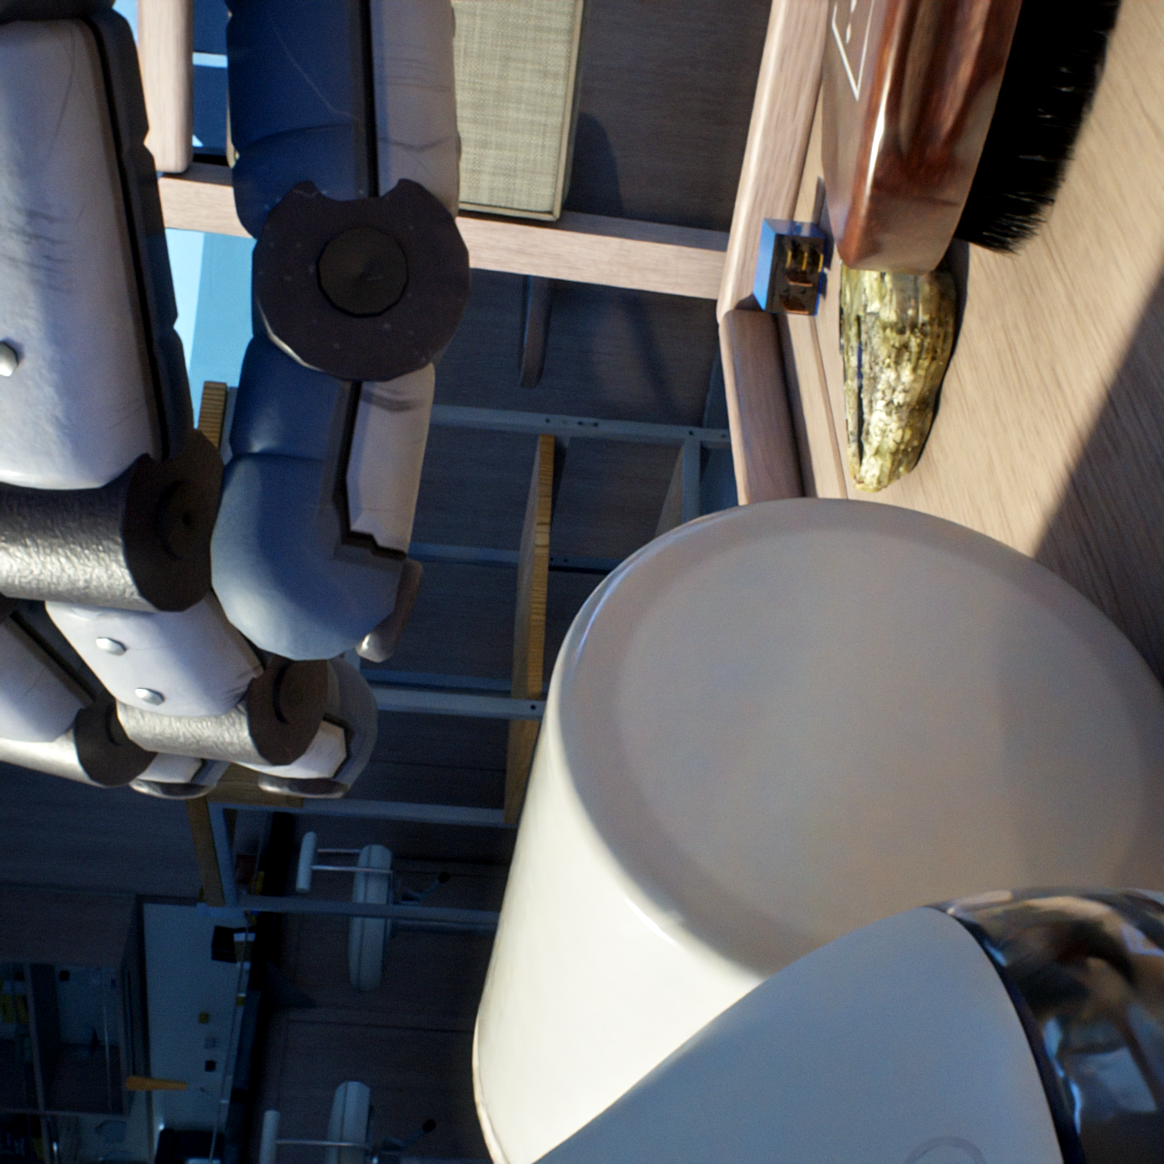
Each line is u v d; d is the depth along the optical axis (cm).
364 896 473.1
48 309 12.5
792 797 25.1
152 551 13.2
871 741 25.8
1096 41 33.0
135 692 14.6
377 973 477.1
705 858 24.3
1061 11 32.3
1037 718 26.5
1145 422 29.6
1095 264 32.5
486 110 110.5
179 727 15.0
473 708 275.3
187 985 601.7
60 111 12.1
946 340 40.9
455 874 563.9
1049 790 25.7
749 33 405.8
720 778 25.1
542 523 292.6
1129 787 25.9
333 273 12.5
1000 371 37.6
